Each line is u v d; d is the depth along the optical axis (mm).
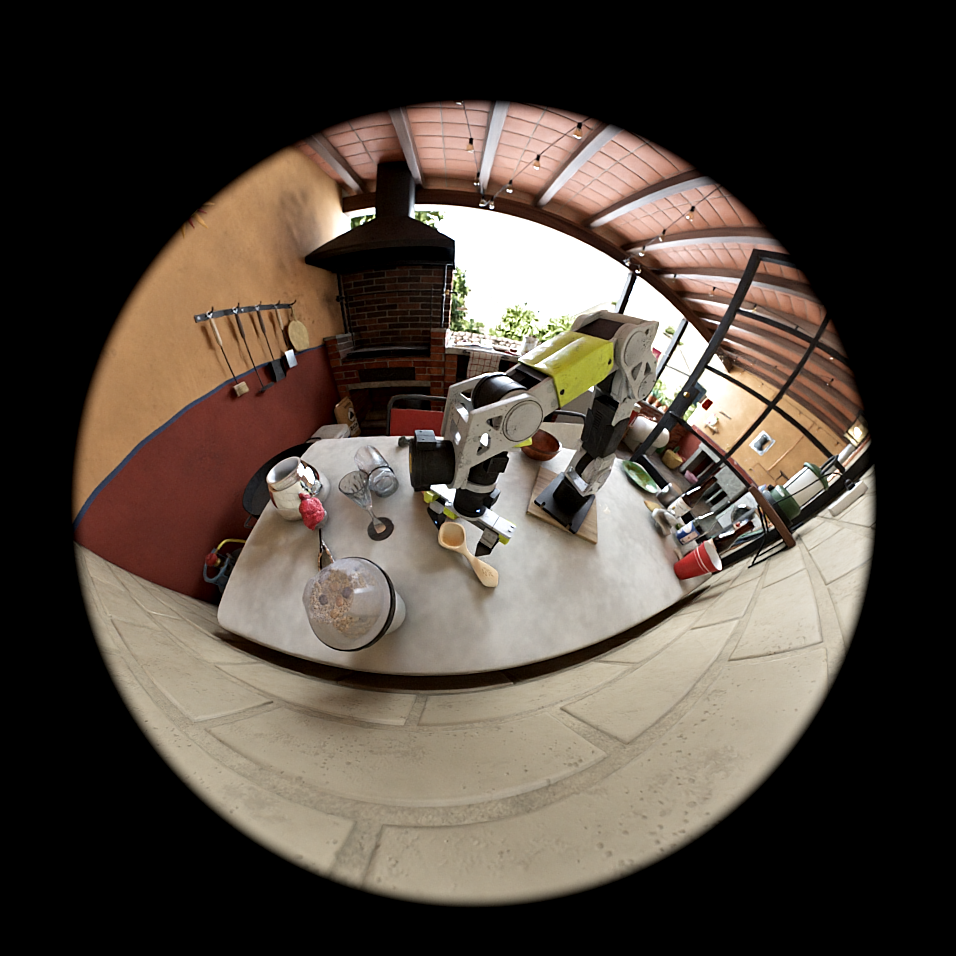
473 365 1382
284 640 171
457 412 167
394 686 194
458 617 257
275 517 302
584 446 302
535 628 255
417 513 371
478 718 117
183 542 264
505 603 279
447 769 51
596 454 278
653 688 83
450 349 1307
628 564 347
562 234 700
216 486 447
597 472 306
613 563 346
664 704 57
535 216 576
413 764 53
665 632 201
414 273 988
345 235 435
